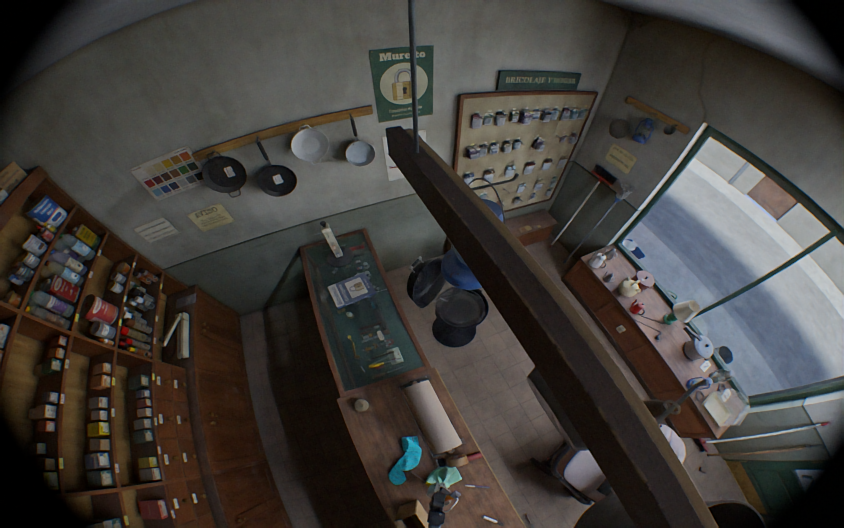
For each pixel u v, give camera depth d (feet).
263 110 3.891
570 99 6.003
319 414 6.860
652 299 7.324
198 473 3.439
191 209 4.763
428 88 4.746
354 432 4.321
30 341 1.937
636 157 6.311
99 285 3.913
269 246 6.709
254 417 6.362
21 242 2.005
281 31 2.907
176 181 4.104
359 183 6.231
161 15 1.875
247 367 7.634
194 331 5.665
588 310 8.912
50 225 2.525
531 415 6.863
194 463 3.533
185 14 2.044
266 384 7.329
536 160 7.732
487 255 0.916
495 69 4.794
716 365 5.697
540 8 3.720
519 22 3.933
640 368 7.112
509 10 3.666
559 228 10.795
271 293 8.471
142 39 1.991
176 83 2.792
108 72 2.045
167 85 2.737
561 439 6.316
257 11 2.495
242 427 5.602
